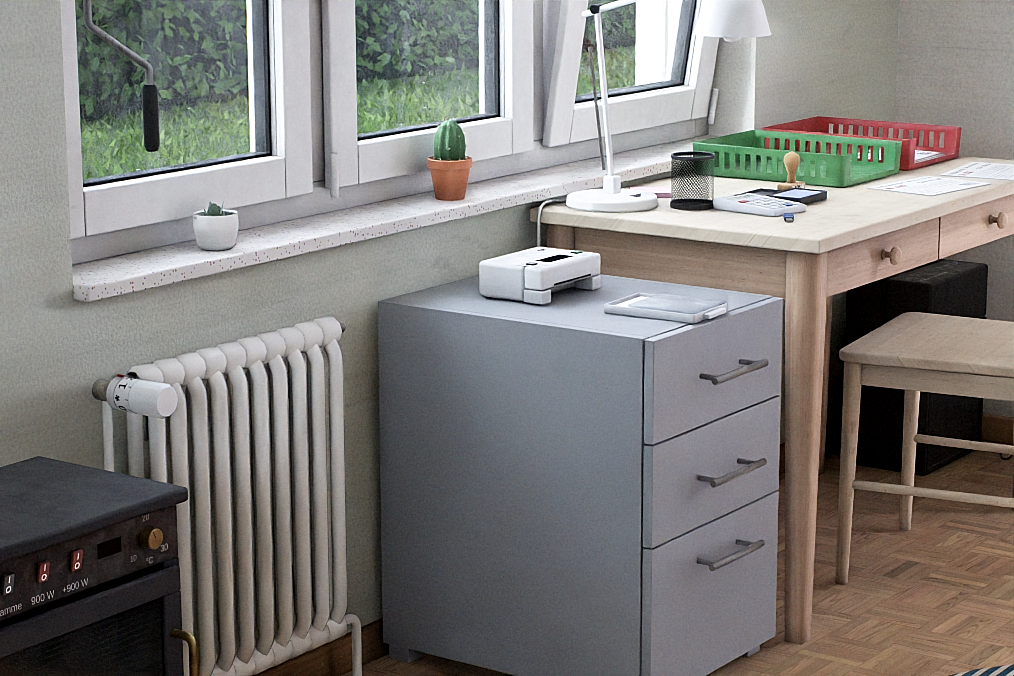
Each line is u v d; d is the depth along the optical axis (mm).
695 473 3776
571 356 3713
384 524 4006
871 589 4431
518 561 3850
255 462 3621
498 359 3799
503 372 3798
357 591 4012
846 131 5058
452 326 3842
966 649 4104
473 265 4176
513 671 3898
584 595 3783
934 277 5190
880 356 4328
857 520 4877
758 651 4096
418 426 3923
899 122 4983
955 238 4461
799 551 4094
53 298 3337
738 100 4967
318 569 3772
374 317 3958
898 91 5492
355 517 3982
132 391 3296
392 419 3953
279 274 3740
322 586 3777
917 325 4589
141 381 3307
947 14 5386
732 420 3856
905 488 4369
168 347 3547
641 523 3694
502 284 3916
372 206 4063
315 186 3958
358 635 3912
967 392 4279
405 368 3916
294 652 3760
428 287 4073
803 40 5090
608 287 4039
